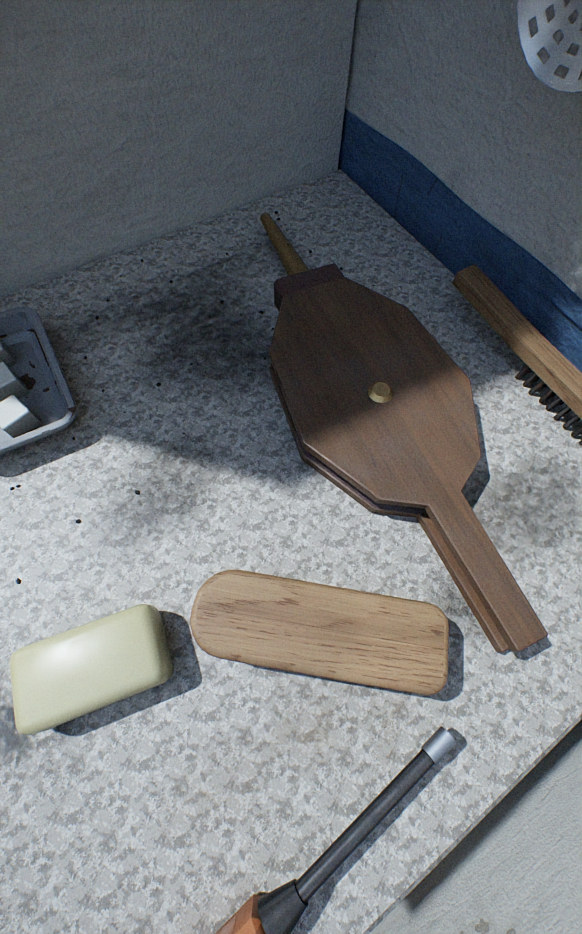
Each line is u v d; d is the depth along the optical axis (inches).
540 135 13.41
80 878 9.86
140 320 16.65
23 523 13.14
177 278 17.67
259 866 10.13
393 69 16.46
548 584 13.30
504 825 24.84
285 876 10.08
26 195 14.77
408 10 14.85
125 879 9.89
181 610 12.37
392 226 19.76
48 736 10.94
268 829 10.42
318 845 10.35
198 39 14.12
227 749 11.05
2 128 13.07
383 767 11.08
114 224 17.26
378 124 18.36
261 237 18.96
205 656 11.91
